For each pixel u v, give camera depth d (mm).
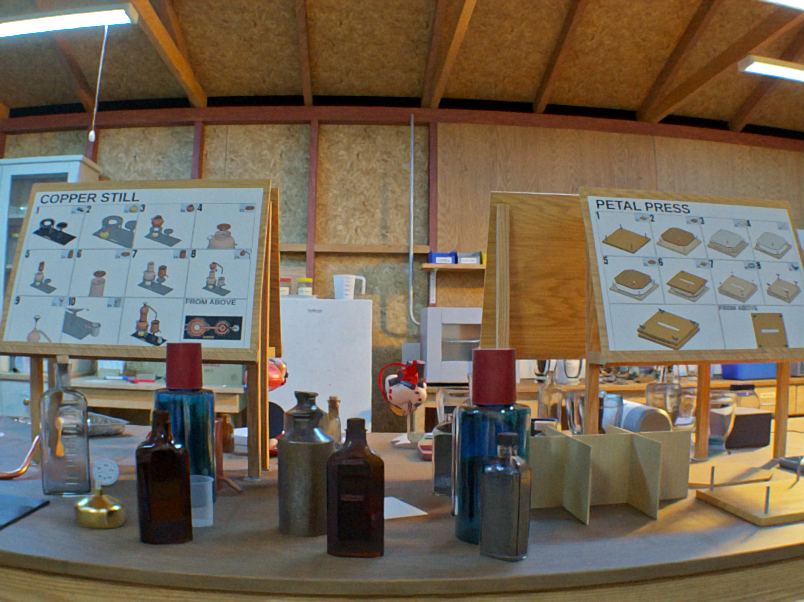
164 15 2954
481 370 833
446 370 3084
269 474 1213
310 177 3660
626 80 3614
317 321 3093
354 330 3100
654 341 1124
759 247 1216
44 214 1157
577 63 3495
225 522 880
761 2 2903
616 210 1226
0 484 959
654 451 910
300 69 3555
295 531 835
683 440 1004
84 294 1099
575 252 1348
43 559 662
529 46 3377
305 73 3447
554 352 1414
